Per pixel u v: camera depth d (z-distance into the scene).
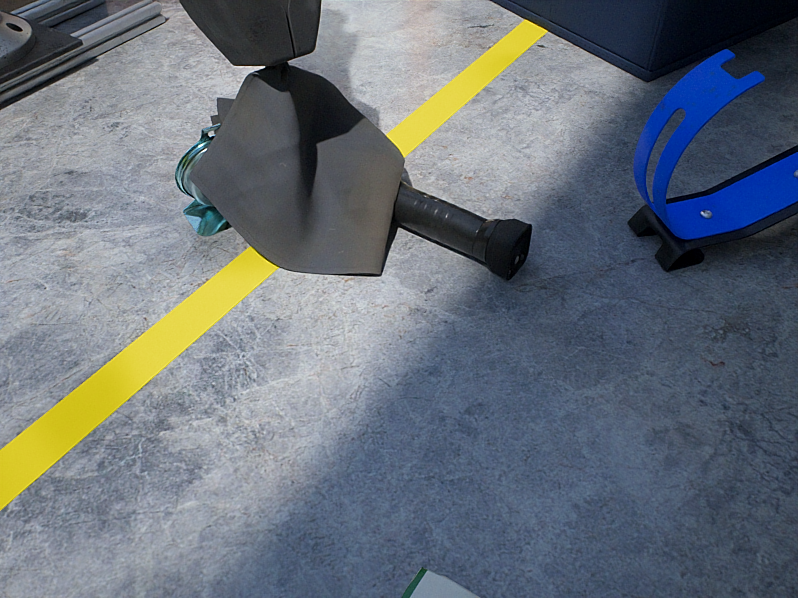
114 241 0.481
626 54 0.615
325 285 0.445
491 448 0.358
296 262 0.457
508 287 0.439
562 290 0.436
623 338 0.407
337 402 0.381
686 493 0.338
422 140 0.557
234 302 0.436
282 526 0.332
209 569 0.318
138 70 0.651
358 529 0.329
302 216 0.454
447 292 0.437
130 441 0.367
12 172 0.542
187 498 0.343
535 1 0.681
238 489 0.346
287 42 0.395
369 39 0.683
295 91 0.447
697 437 0.359
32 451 0.365
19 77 0.617
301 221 0.454
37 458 0.362
